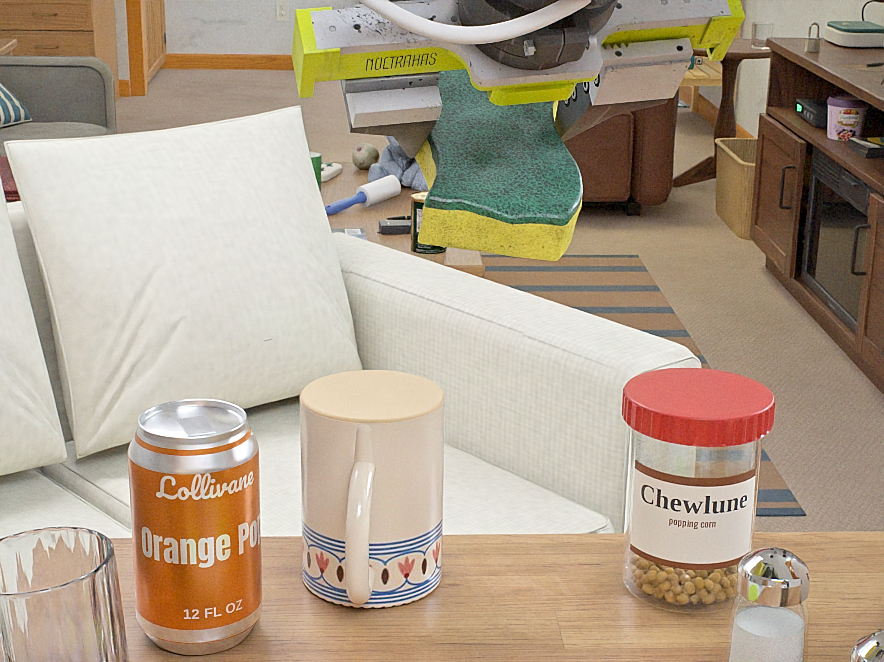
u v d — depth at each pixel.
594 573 0.902
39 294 2.364
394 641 0.823
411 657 0.808
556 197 0.674
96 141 2.321
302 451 0.855
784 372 4.067
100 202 2.255
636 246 5.257
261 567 0.820
